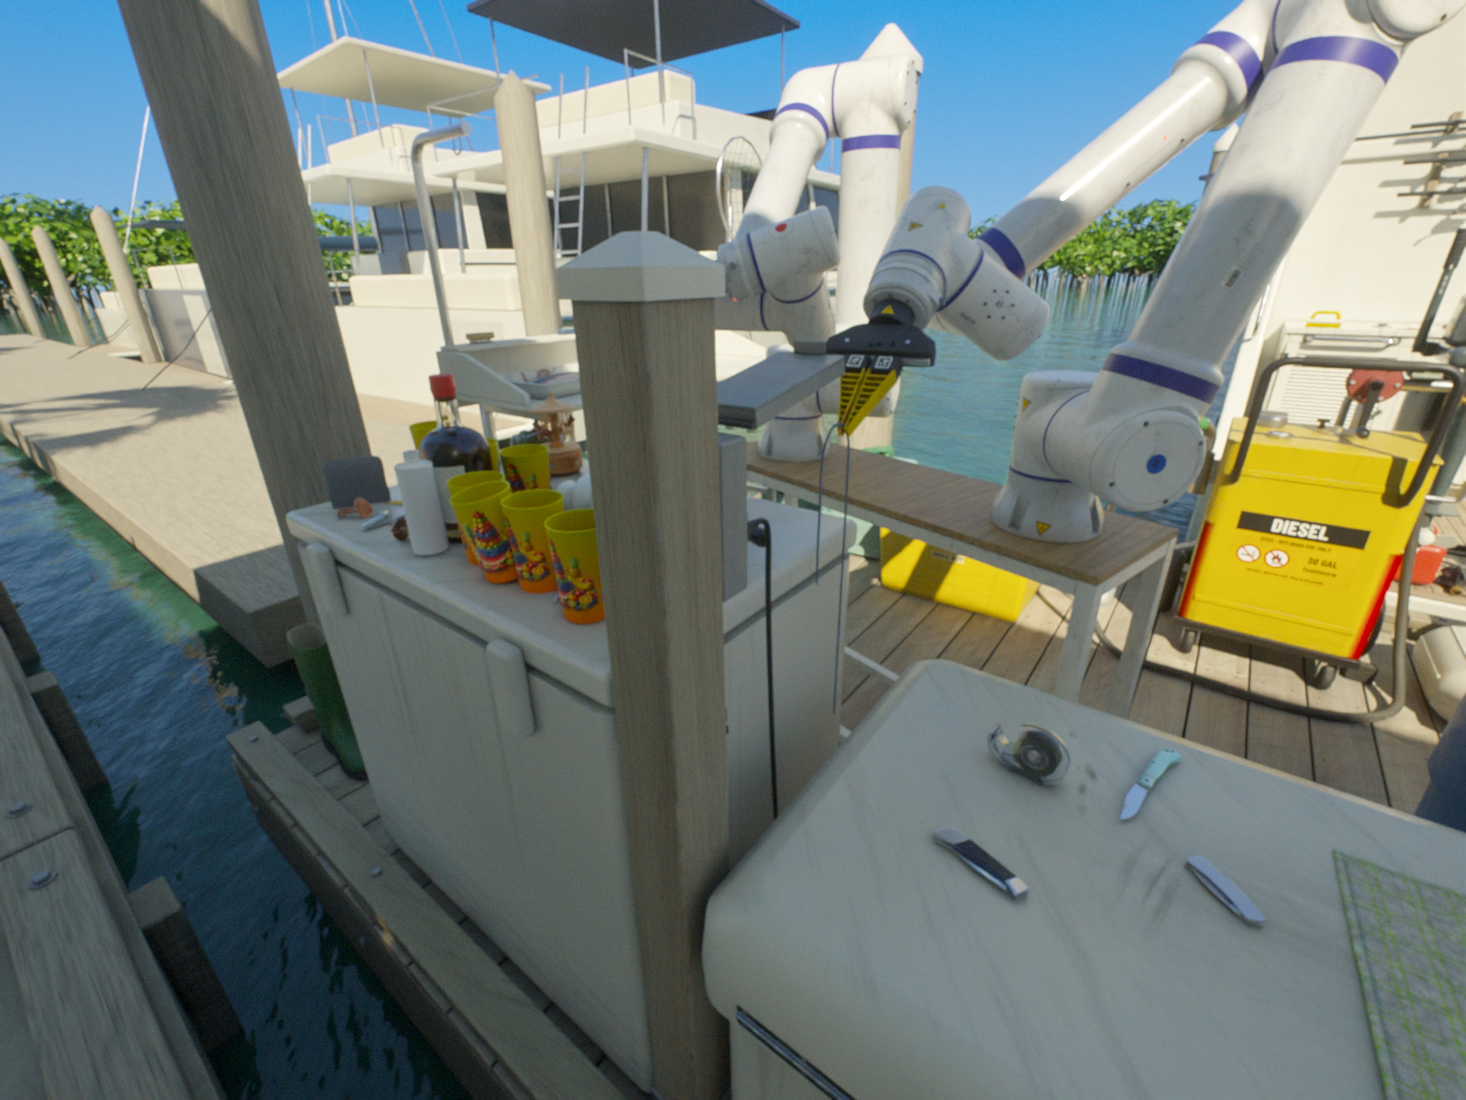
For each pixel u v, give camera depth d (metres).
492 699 0.887
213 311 1.756
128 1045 0.998
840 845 0.753
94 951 1.140
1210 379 0.901
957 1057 0.554
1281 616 2.013
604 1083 1.002
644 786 0.704
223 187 1.616
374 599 1.043
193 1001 1.461
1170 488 0.950
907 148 3.070
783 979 0.639
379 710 1.216
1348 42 0.772
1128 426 0.915
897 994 0.600
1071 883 0.699
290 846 1.681
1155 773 0.826
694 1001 0.811
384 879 1.349
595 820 0.813
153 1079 0.955
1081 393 1.063
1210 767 0.850
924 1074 0.558
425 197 1.928
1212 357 0.903
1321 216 3.898
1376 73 0.777
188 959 1.433
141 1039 1.006
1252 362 3.712
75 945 1.151
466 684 0.925
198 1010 1.474
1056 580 1.089
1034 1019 0.576
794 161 1.317
